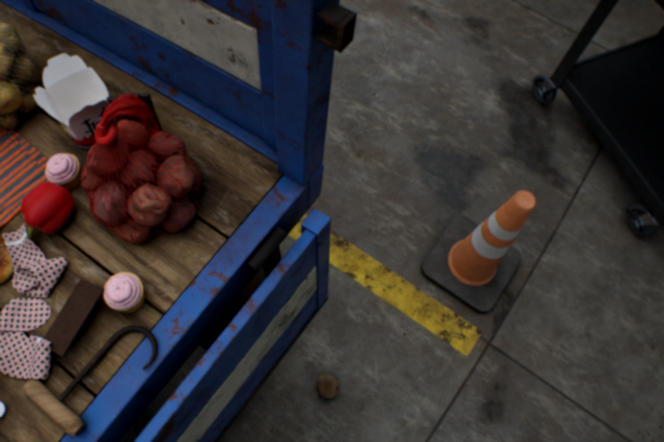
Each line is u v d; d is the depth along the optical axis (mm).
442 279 1694
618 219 1765
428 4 2132
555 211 1784
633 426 1528
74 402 777
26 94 907
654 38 1800
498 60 2018
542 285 1695
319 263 998
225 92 850
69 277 846
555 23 2082
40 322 820
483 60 2020
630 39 2043
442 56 2031
